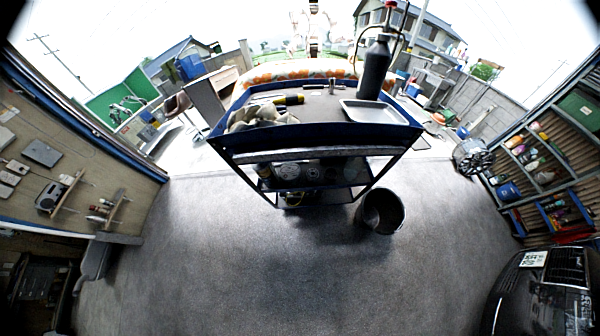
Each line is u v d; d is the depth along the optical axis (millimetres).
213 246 731
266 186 544
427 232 700
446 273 479
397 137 257
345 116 295
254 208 921
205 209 909
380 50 205
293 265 682
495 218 566
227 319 434
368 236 760
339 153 260
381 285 553
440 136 1439
